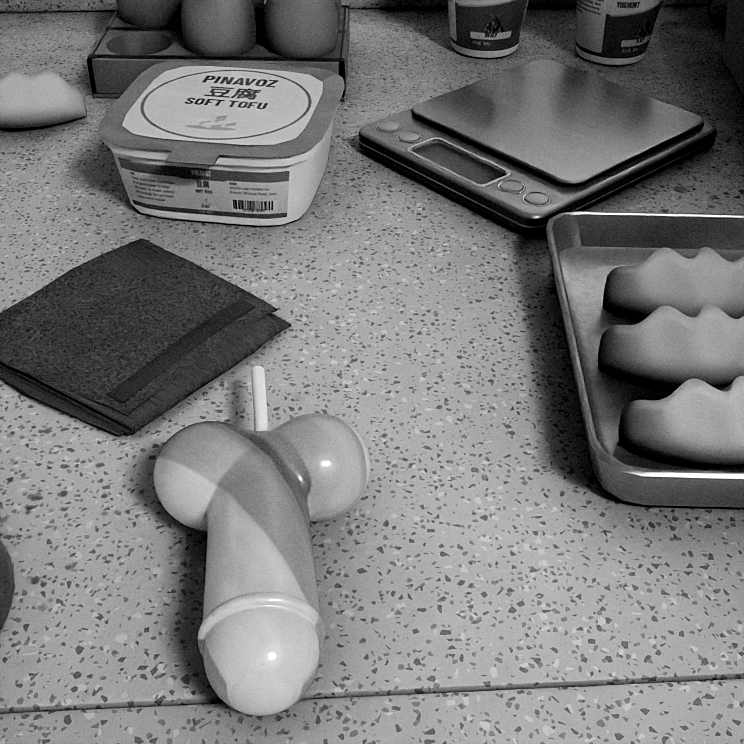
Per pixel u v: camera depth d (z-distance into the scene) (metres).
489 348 0.415
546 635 0.304
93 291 0.430
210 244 0.476
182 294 0.432
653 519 0.341
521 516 0.342
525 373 0.403
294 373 0.401
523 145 0.523
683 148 0.535
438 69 0.644
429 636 0.303
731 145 0.564
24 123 0.558
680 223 0.459
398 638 0.302
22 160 0.541
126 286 0.434
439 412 0.383
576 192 0.493
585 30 0.645
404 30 0.698
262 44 0.610
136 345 0.403
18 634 0.302
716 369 0.375
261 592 0.272
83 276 0.438
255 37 0.604
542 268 0.463
